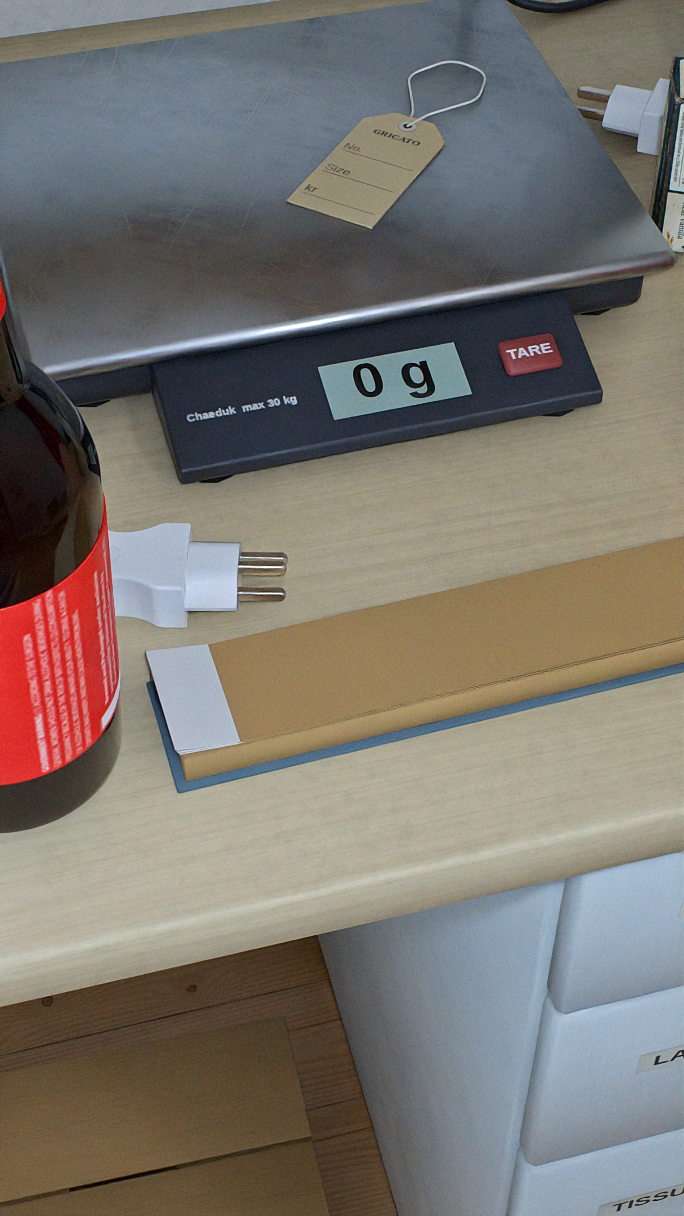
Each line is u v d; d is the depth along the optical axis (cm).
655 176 83.7
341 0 100.8
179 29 98.6
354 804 62.7
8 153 83.3
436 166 82.6
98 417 76.6
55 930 59.2
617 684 66.2
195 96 86.7
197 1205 132.6
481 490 73.5
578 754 64.2
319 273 77.1
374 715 63.5
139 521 72.3
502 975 81.6
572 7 99.5
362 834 61.8
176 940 60.0
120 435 75.8
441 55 89.3
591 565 67.9
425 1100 110.3
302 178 81.9
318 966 157.7
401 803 62.7
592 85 94.7
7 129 84.7
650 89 94.5
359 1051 137.0
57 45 97.5
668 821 62.7
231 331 74.4
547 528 72.0
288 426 73.4
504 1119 87.5
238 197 80.9
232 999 155.4
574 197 80.9
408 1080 115.5
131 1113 137.7
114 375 75.0
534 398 74.9
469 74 88.1
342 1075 150.5
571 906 68.9
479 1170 96.8
